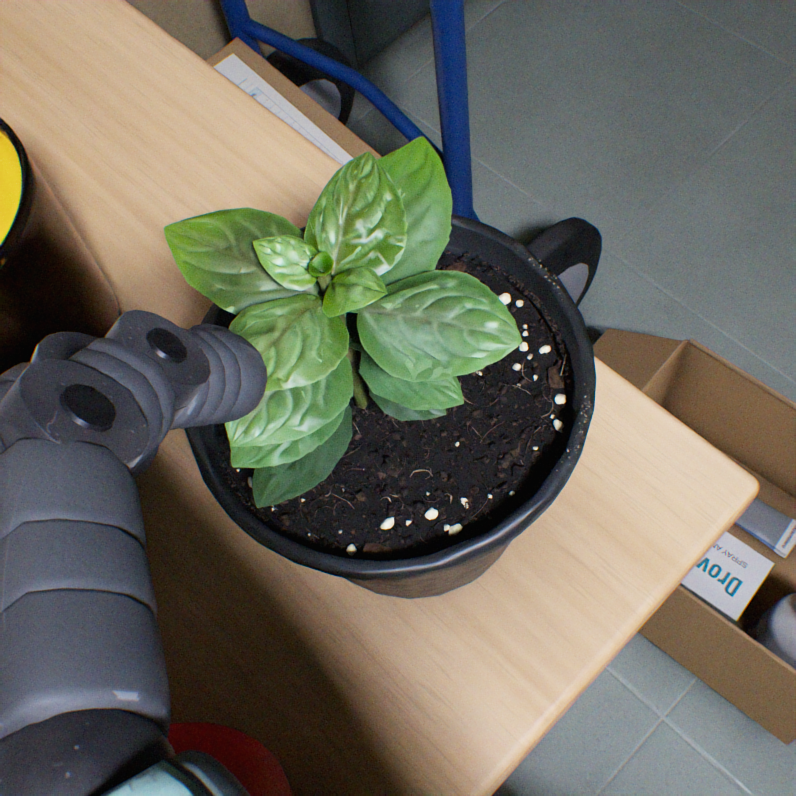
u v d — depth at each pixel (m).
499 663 0.289
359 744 0.282
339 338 0.185
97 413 0.093
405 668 0.291
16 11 0.431
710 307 1.168
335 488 0.236
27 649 0.071
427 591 0.282
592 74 1.344
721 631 0.846
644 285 1.189
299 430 0.190
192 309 0.354
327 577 0.305
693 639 0.881
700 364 0.975
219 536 0.314
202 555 0.312
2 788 0.065
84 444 0.088
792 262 1.185
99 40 0.419
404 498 0.232
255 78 0.914
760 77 1.316
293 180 0.376
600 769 0.953
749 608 1.005
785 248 1.195
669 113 1.302
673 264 1.199
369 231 0.192
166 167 0.384
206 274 0.198
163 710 0.075
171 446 0.330
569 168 1.277
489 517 0.229
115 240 0.371
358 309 0.197
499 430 0.239
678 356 0.972
